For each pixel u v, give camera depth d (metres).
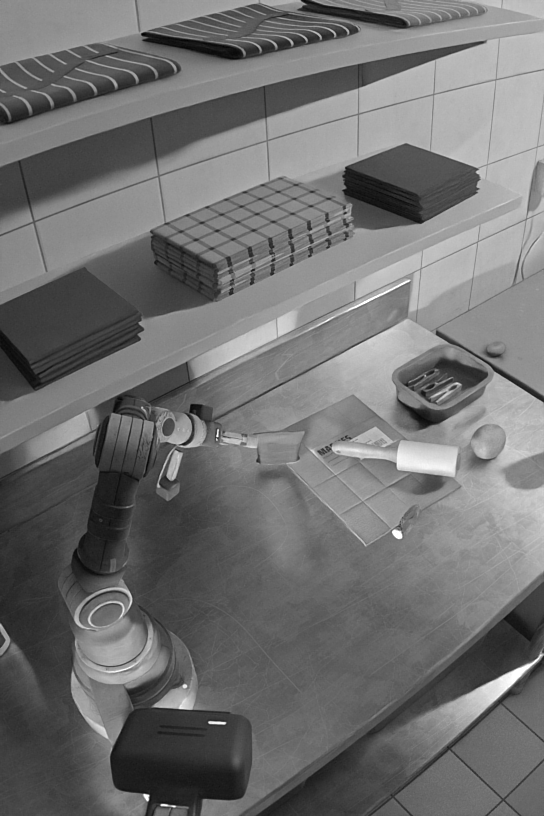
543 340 1.567
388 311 1.508
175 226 0.933
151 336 0.843
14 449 1.111
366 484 1.205
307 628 1.011
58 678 0.962
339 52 0.721
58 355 0.767
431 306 1.635
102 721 0.788
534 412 1.321
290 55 0.707
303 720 0.905
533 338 1.574
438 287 1.611
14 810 0.813
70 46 0.812
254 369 1.342
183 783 0.432
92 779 0.849
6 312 0.825
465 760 1.675
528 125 1.494
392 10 0.854
